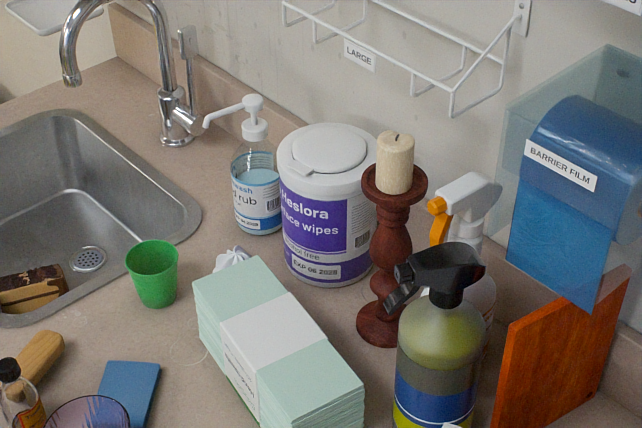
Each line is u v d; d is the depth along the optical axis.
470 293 0.962
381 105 1.123
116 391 1.009
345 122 1.198
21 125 1.431
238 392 1.015
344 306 1.130
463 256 0.819
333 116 1.213
